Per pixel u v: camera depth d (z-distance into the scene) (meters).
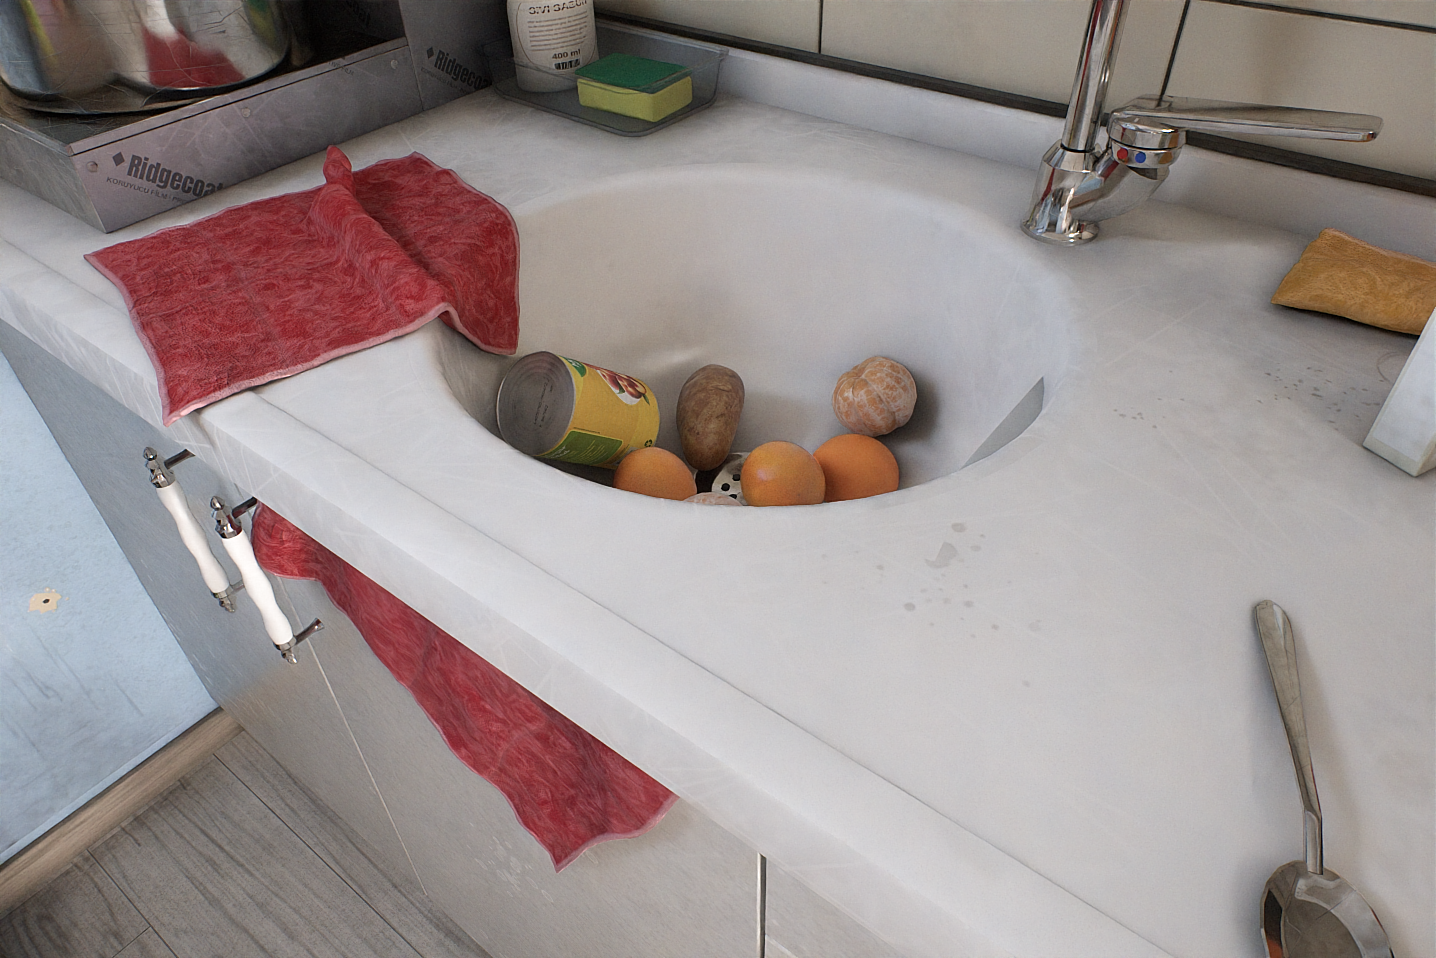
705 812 0.407
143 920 1.253
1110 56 0.619
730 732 0.384
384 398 0.569
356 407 0.563
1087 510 0.480
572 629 0.426
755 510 0.487
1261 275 0.649
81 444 1.013
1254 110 0.591
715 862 0.541
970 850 0.344
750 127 0.873
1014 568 0.451
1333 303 0.586
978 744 0.380
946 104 0.808
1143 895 0.333
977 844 0.345
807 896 0.489
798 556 0.461
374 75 0.869
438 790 0.851
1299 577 0.442
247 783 1.402
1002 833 0.352
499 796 0.741
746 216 0.821
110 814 1.338
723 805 0.392
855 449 0.737
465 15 0.919
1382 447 0.500
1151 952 0.315
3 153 0.794
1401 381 0.480
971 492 0.492
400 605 0.620
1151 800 0.360
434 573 0.459
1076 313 0.620
